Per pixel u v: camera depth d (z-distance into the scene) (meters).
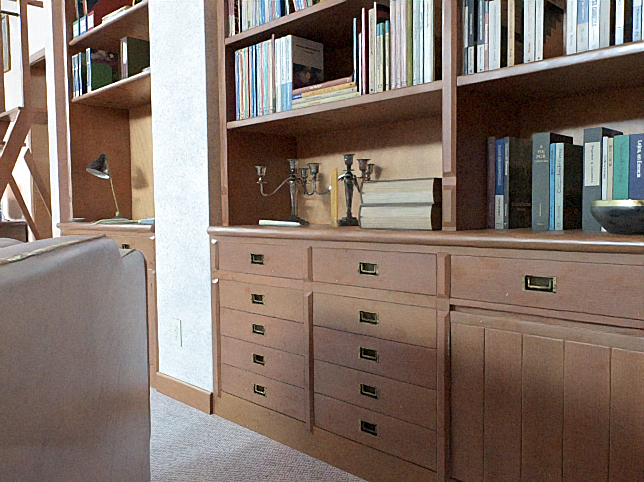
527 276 1.350
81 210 3.455
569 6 1.330
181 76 2.365
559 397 1.300
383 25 1.714
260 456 1.917
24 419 0.446
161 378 2.581
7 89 5.371
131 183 3.673
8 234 5.037
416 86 1.608
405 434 1.622
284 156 2.488
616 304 1.203
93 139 3.492
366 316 1.721
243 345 2.154
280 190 2.479
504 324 1.388
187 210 2.384
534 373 1.340
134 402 1.117
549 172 1.519
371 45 1.744
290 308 1.950
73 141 3.407
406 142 2.110
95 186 3.510
